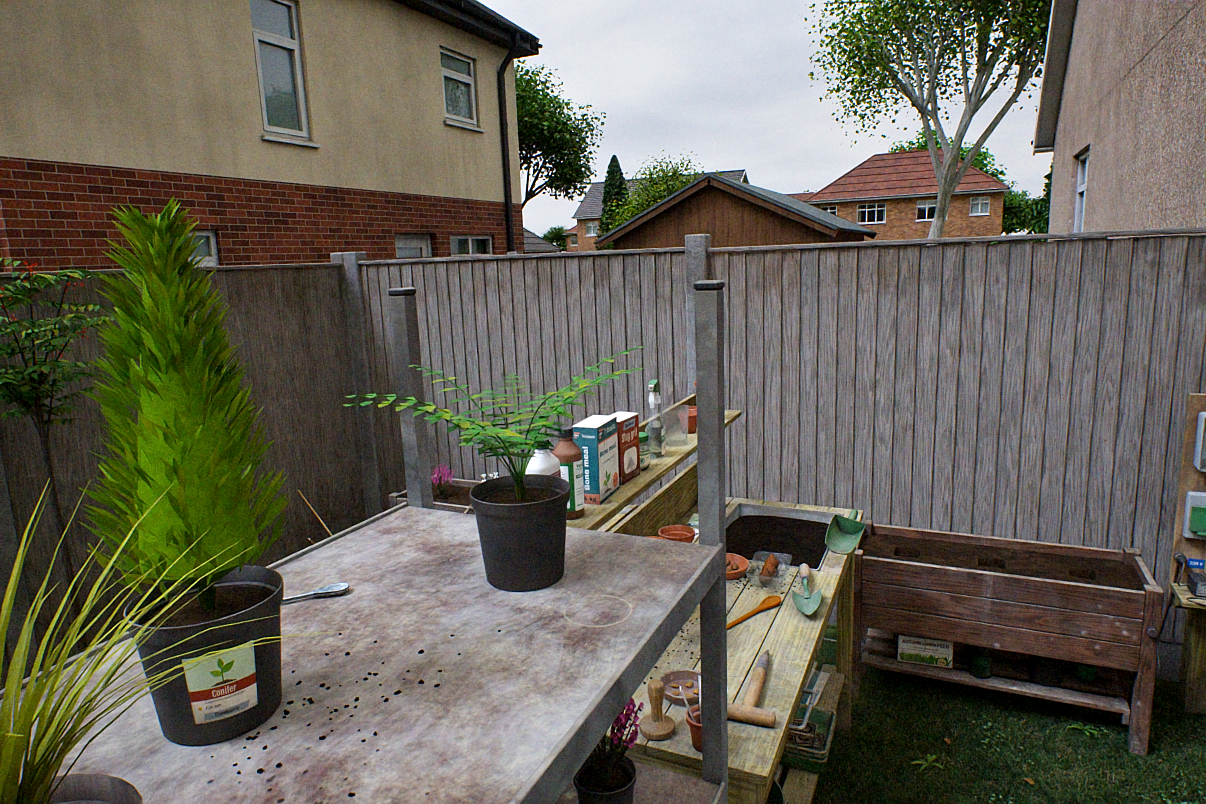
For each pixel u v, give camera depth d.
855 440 3.416
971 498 3.246
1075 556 2.900
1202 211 3.652
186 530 0.595
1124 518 3.019
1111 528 3.047
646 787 1.132
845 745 2.697
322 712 0.702
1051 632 2.653
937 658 2.930
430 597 0.935
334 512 4.521
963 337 3.150
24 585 2.990
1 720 0.392
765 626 1.867
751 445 3.627
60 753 0.368
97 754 0.653
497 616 0.878
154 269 0.612
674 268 3.630
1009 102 15.938
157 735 0.677
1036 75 16.781
